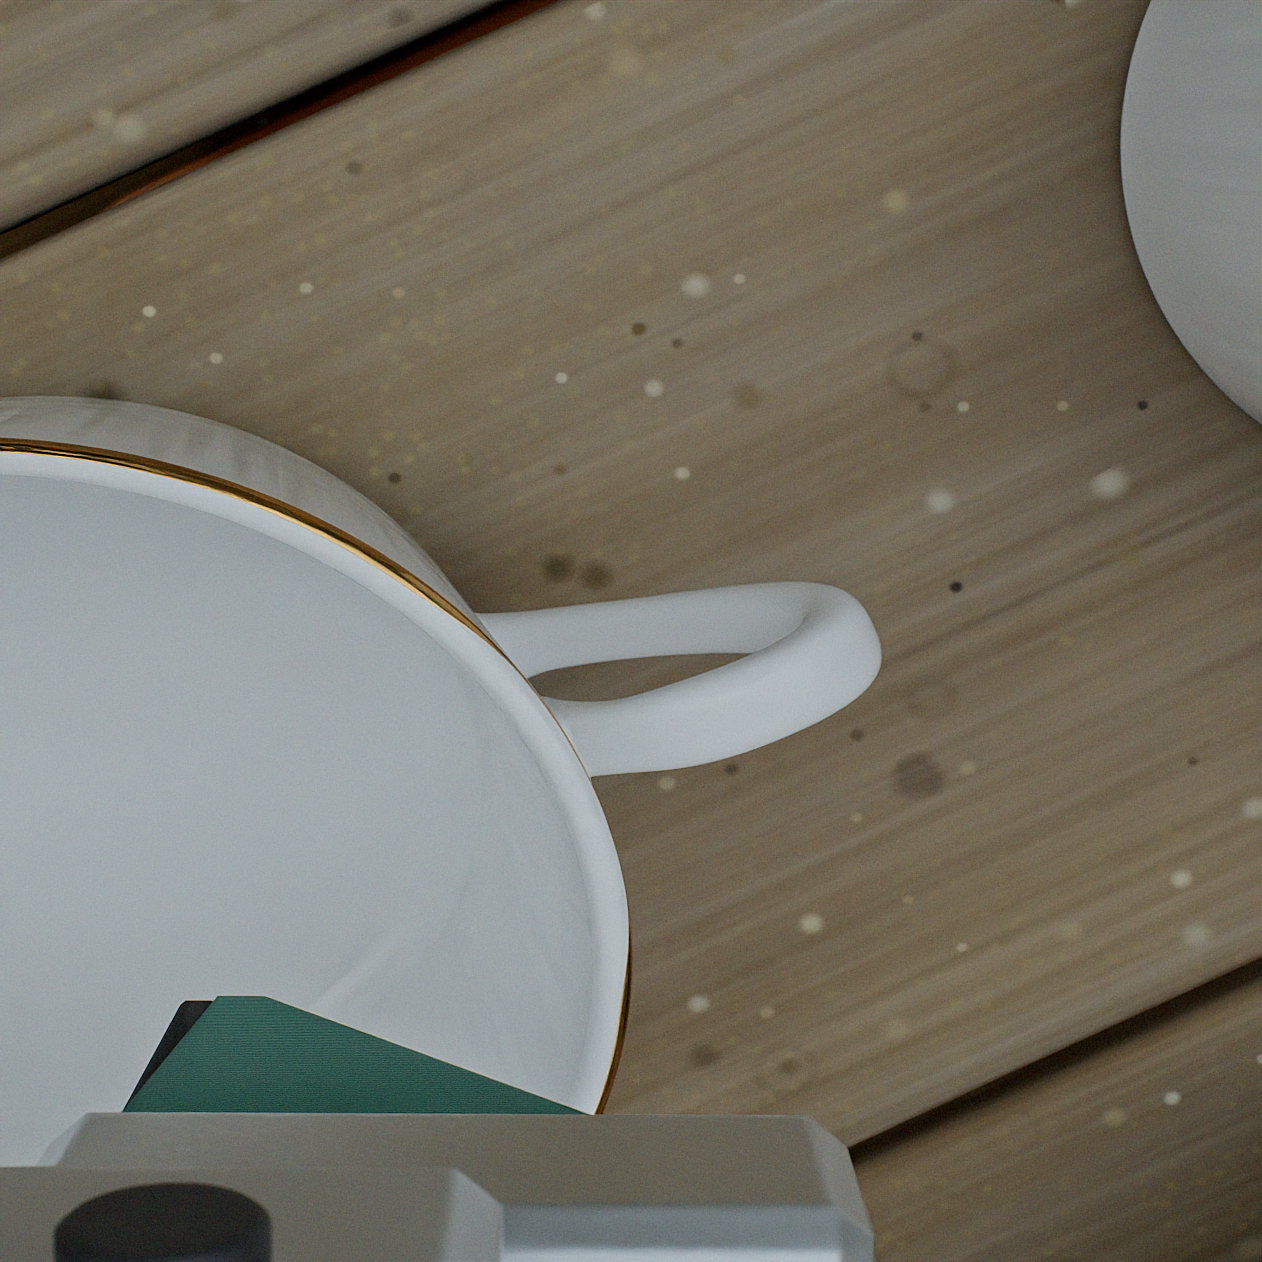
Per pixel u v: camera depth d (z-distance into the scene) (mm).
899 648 225
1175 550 226
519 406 215
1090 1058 242
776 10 208
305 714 216
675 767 167
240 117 208
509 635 204
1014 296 217
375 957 222
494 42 207
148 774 216
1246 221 180
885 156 213
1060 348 219
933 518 222
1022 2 210
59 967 219
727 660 224
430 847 220
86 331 209
